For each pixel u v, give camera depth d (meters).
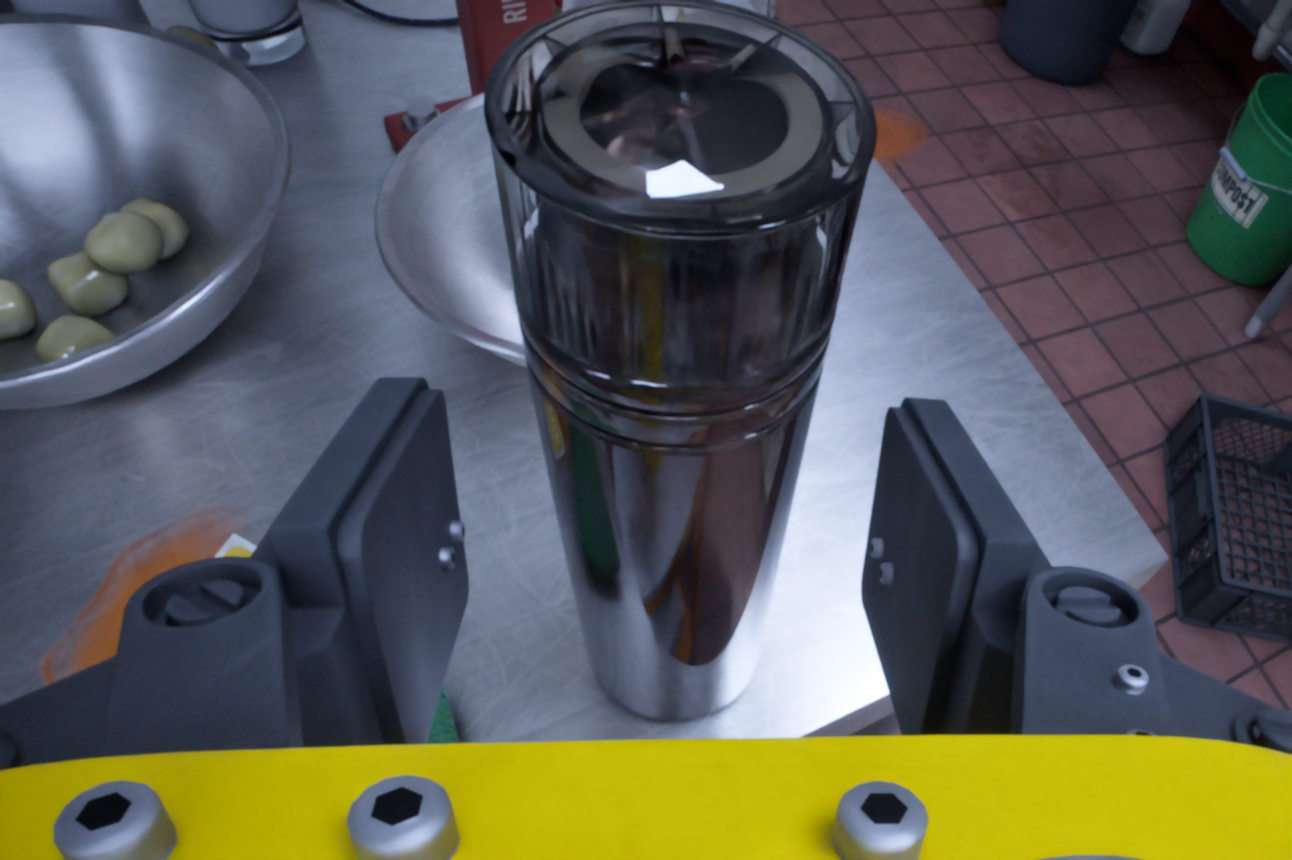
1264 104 1.737
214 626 0.062
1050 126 1.982
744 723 0.383
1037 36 1.953
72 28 0.344
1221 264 1.902
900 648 0.108
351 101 0.449
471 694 0.360
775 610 0.404
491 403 0.405
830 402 0.449
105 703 0.061
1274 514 1.713
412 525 0.089
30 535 0.333
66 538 0.337
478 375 0.409
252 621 0.063
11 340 0.355
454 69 0.474
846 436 0.444
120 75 0.360
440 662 0.101
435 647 0.099
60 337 0.338
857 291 0.479
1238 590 1.460
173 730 0.053
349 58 0.460
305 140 0.433
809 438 0.439
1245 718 0.081
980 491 0.092
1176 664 0.088
